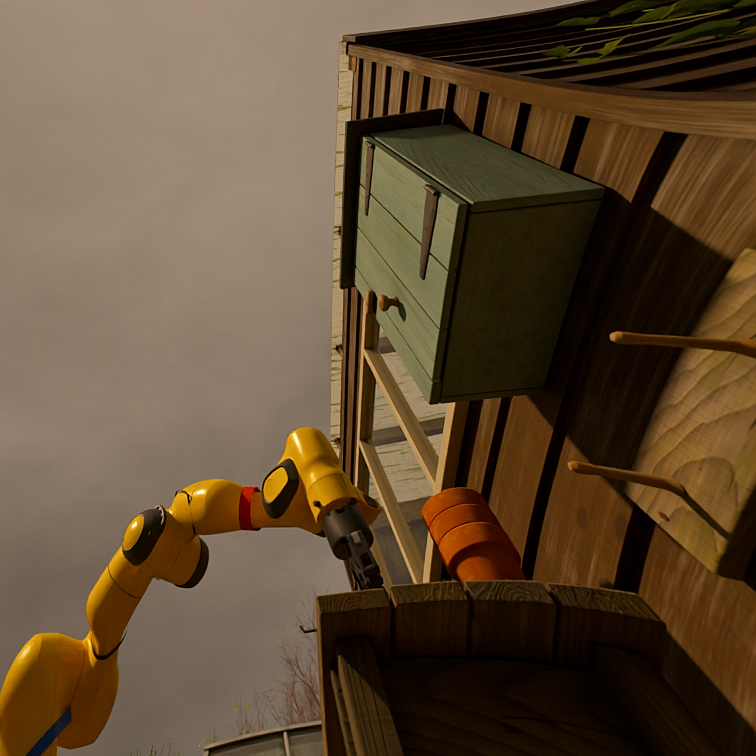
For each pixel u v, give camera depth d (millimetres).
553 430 779
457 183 676
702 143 540
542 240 649
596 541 751
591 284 665
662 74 768
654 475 614
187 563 1098
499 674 648
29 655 1082
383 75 1305
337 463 905
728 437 539
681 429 572
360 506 851
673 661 720
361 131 972
